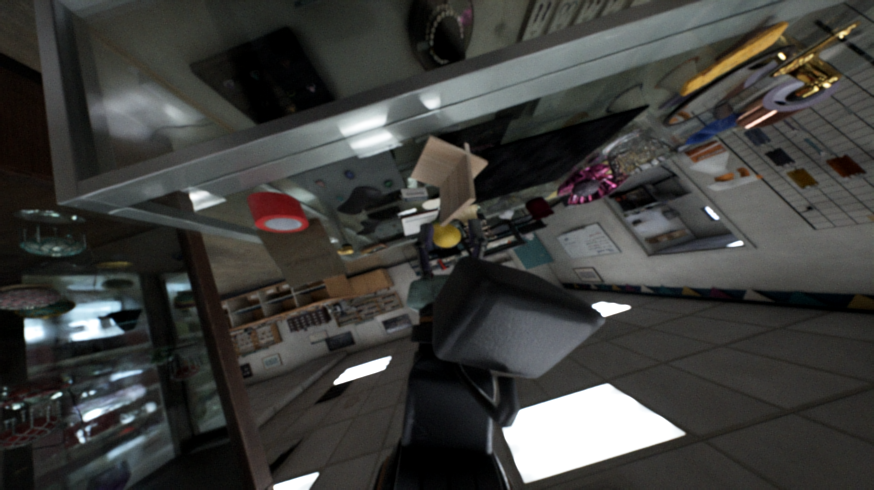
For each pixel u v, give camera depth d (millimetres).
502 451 1335
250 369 5395
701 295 2489
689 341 1829
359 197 284
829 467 828
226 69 326
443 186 277
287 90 381
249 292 3350
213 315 560
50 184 418
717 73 248
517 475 1160
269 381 5106
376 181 521
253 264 2246
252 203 214
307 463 1783
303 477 1642
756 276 1974
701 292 2473
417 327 98
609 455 1122
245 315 3471
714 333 1830
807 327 1576
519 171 361
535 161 341
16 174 381
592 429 1299
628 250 3078
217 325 557
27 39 439
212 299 579
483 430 69
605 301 3449
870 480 765
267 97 382
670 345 1853
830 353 1308
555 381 1849
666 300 2780
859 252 1444
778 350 1450
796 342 1470
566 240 4248
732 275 2132
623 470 1032
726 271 2160
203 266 602
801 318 1688
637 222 5502
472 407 70
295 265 294
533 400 1701
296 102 408
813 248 1606
